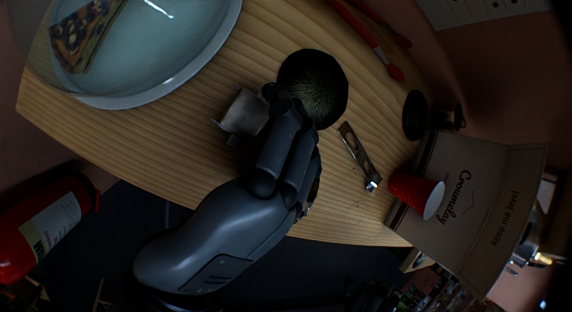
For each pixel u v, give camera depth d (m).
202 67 0.185
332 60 0.229
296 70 0.214
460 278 0.144
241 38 0.199
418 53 0.273
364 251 1.820
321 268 1.643
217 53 0.195
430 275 2.566
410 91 0.302
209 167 0.221
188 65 0.178
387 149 0.308
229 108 0.186
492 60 0.144
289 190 0.097
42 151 0.235
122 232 0.986
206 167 0.220
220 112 0.211
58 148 0.301
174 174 0.209
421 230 0.264
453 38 0.178
